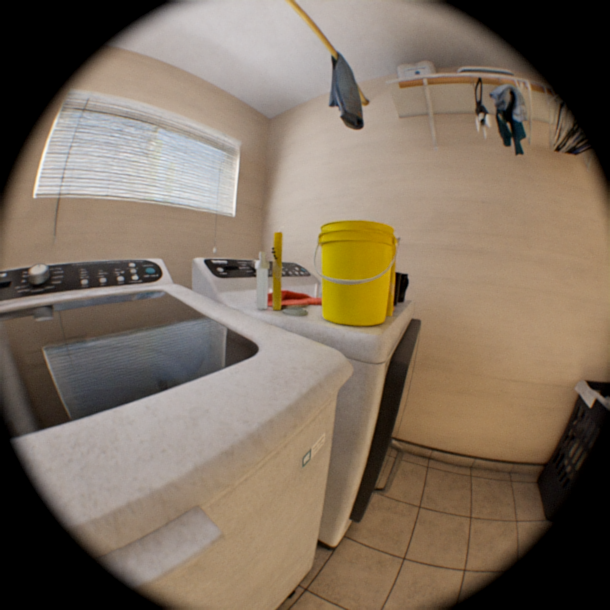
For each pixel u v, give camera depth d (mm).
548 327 575
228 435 105
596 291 359
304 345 251
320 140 1159
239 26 445
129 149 639
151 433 87
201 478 76
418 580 291
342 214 1161
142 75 486
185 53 534
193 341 283
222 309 348
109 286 380
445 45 413
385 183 986
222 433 105
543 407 573
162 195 874
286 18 429
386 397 383
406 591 259
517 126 361
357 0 287
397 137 888
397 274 637
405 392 798
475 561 263
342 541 548
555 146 306
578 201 359
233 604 92
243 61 719
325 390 178
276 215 1449
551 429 517
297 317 468
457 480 749
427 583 263
